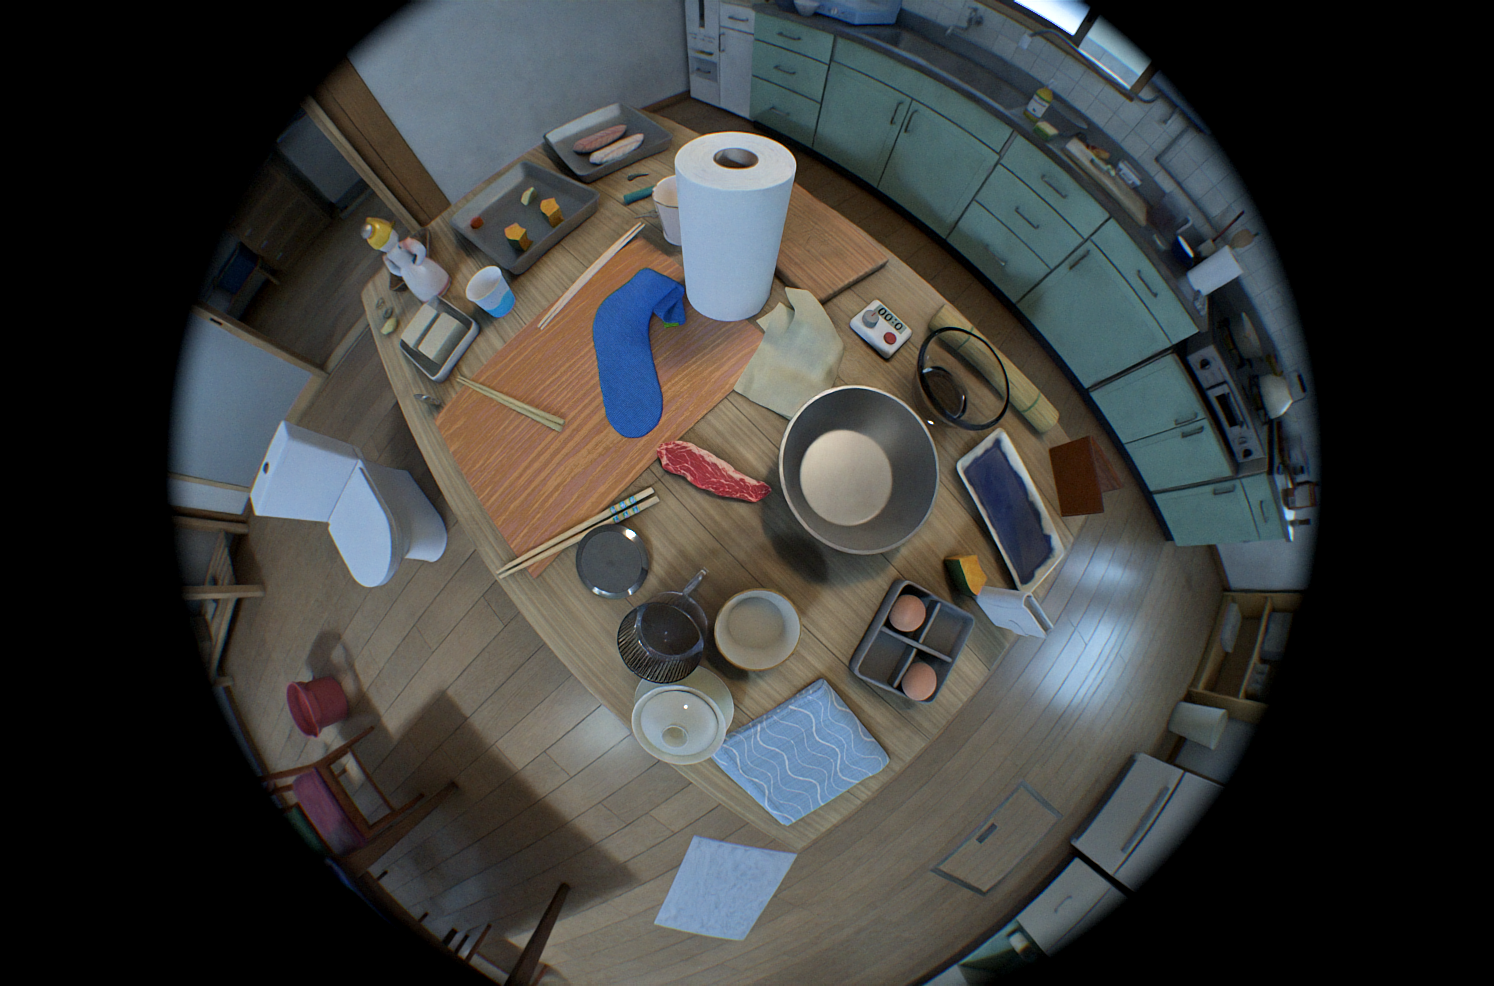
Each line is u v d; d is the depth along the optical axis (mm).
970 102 820
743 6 976
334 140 579
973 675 414
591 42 1063
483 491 433
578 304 488
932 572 440
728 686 406
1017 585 419
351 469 883
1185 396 872
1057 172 795
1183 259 663
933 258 1556
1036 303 1310
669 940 876
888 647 416
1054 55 603
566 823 1019
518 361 469
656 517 441
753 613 420
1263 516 641
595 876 958
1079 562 1302
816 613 427
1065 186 811
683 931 898
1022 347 1489
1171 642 1220
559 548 419
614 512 431
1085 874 733
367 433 1287
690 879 984
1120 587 1282
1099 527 1337
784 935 906
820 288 486
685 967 821
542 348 473
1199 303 631
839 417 449
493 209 530
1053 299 1217
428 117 860
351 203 1564
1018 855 987
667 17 1134
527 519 430
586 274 493
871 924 918
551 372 467
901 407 408
